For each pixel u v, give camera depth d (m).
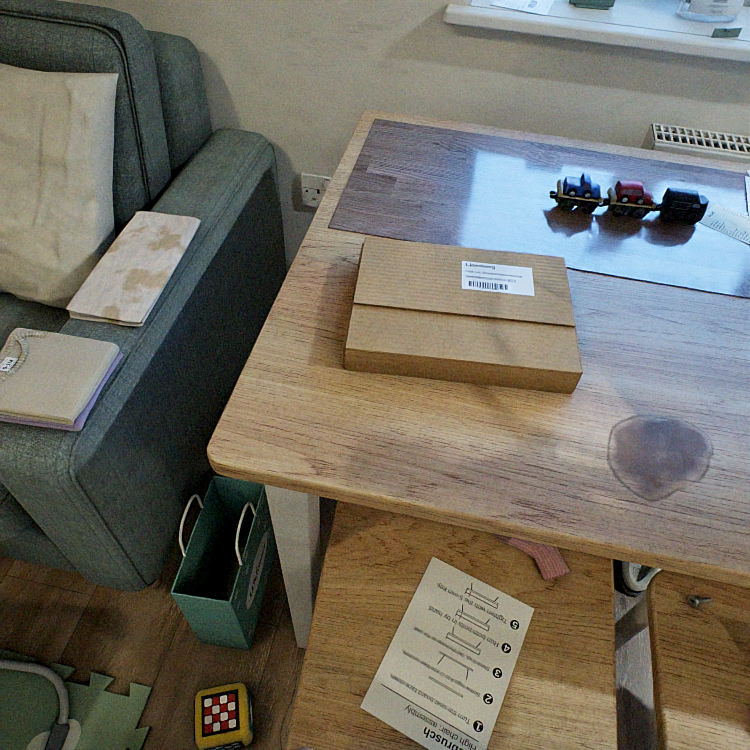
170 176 1.183
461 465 0.591
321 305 0.728
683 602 0.805
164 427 0.965
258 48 1.178
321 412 0.625
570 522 0.557
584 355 0.695
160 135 1.115
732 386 0.675
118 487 0.862
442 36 1.093
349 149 0.963
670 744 0.697
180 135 1.173
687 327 0.733
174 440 1.014
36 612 1.190
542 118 1.166
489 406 0.640
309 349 0.681
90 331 0.864
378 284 0.697
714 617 0.794
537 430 0.623
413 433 0.613
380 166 0.931
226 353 1.186
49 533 0.906
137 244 0.974
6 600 1.202
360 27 1.111
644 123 1.134
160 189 1.154
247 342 1.310
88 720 1.067
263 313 1.380
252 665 1.146
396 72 1.158
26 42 0.983
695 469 0.600
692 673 0.748
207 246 1.038
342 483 0.572
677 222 0.872
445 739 0.688
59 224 1.004
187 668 1.137
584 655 0.756
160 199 1.103
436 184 0.906
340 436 0.607
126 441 0.854
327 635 0.757
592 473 0.592
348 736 0.687
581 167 0.957
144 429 0.900
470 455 0.599
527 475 0.588
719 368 0.692
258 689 1.120
